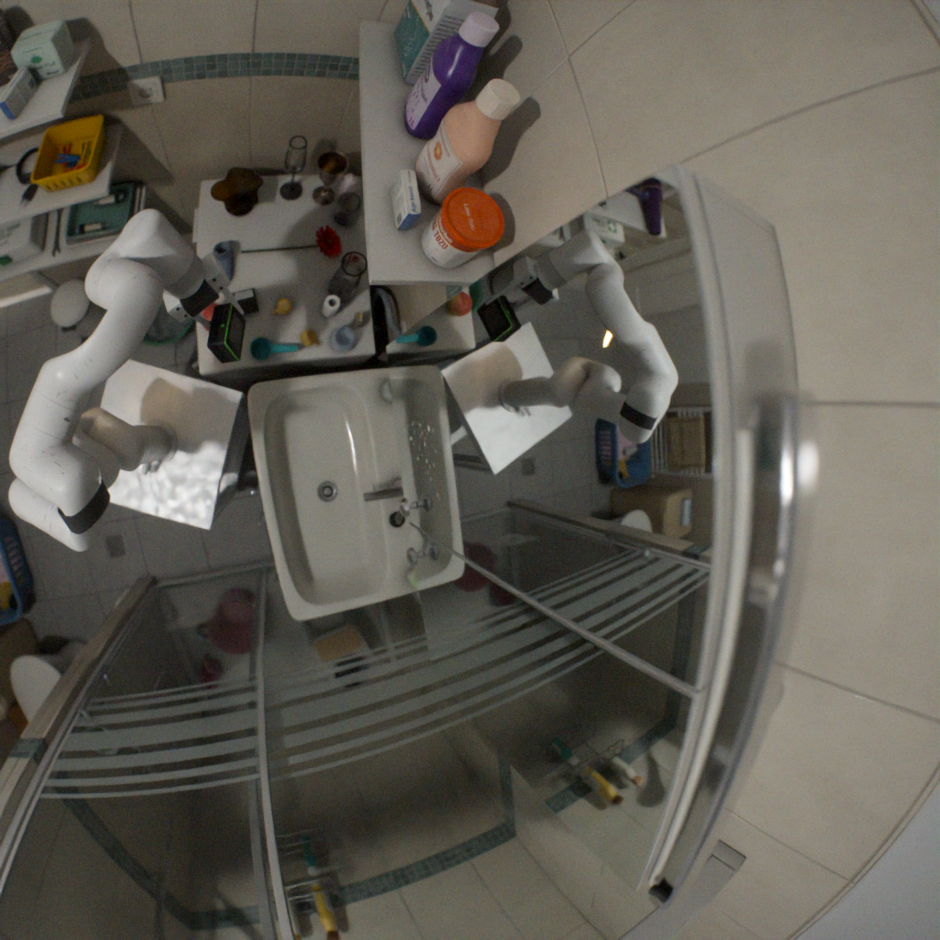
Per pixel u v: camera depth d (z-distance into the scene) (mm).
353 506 1258
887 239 154
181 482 940
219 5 322
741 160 239
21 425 300
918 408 165
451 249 526
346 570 1247
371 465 1173
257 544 1754
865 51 90
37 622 1183
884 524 199
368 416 1124
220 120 655
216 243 874
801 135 181
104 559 1390
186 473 946
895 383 179
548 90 412
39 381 309
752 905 245
